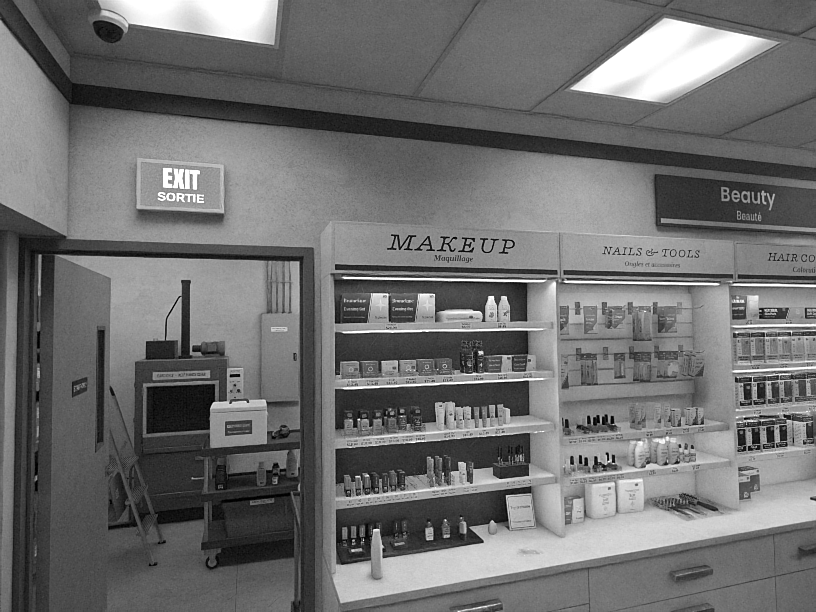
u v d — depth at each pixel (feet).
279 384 17.990
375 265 6.428
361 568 6.375
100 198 6.414
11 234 5.904
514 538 7.216
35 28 5.342
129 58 6.508
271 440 13.524
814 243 10.173
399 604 5.865
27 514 6.147
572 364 8.221
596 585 6.659
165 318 17.347
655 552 6.861
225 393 16.055
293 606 9.379
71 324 7.287
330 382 6.330
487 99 7.811
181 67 6.698
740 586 7.380
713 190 9.310
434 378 6.819
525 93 7.625
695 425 8.199
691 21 5.799
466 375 6.959
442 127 7.815
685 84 7.365
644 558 6.902
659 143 9.110
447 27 5.916
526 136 8.252
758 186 9.648
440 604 6.012
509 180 8.169
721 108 8.246
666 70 6.950
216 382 15.910
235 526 12.699
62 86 6.003
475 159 8.004
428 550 6.821
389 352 7.386
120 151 6.504
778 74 7.133
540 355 7.737
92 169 6.401
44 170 5.579
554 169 8.430
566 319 7.823
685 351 8.693
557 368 7.311
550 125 8.443
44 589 6.395
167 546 13.740
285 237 7.077
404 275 6.663
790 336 8.956
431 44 6.269
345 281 7.237
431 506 7.478
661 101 7.921
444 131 7.823
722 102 8.020
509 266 6.995
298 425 18.516
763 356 8.701
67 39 6.069
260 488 12.674
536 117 8.369
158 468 15.303
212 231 6.794
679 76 7.124
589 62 6.747
